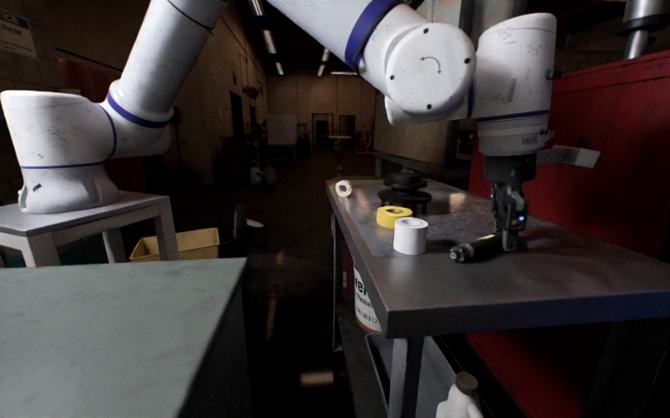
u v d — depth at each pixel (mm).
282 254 2408
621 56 5120
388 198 664
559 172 772
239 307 284
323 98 15402
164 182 5447
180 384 155
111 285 256
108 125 715
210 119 5630
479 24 1226
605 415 489
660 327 410
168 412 140
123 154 785
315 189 5198
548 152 423
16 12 1717
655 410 699
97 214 642
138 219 738
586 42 9683
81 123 662
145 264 297
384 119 2347
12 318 211
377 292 355
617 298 348
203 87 5275
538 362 859
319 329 1487
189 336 192
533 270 405
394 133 2100
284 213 3667
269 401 1088
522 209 410
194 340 188
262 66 13418
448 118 459
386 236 537
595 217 679
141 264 297
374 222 622
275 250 2491
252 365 1257
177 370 164
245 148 5746
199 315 214
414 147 1730
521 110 390
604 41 9109
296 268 2159
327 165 9081
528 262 431
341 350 1337
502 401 1088
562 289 356
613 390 475
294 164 9375
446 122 1338
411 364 418
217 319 209
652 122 564
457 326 332
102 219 655
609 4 8148
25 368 166
